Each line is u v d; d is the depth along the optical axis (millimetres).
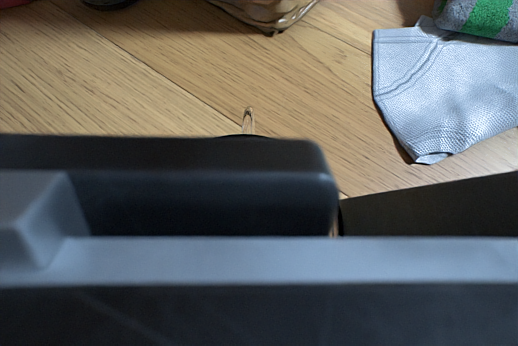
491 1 256
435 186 66
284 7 264
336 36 285
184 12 300
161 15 299
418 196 72
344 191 224
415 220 73
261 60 274
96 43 285
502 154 234
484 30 259
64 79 269
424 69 261
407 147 231
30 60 278
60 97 261
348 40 282
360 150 237
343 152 236
